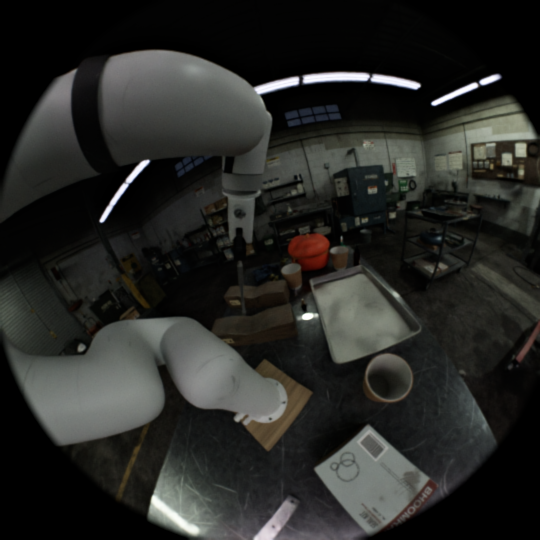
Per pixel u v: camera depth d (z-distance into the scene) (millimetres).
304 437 158
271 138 2641
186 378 94
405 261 1404
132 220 3491
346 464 71
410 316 297
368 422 144
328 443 133
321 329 427
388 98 1567
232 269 3421
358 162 2474
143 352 93
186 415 215
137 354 81
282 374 315
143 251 3708
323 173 2993
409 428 88
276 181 3022
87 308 1558
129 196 3284
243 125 78
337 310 475
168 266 3955
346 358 307
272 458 122
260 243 4043
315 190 3038
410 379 133
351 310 451
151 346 128
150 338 135
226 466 100
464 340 440
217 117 59
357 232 3243
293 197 3358
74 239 1372
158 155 54
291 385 280
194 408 239
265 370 337
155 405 57
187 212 3658
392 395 152
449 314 701
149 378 70
